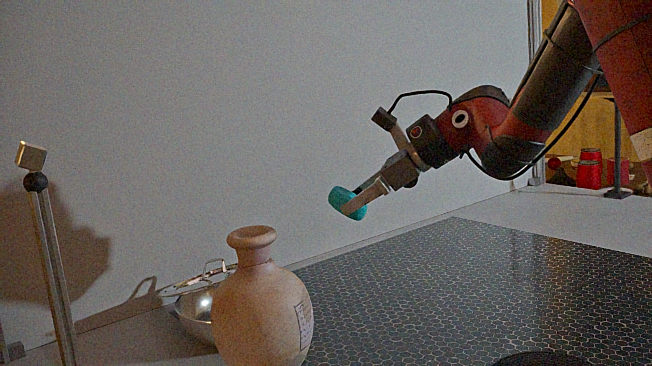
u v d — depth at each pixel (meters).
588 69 0.918
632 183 2.486
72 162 1.328
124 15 1.356
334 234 1.770
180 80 1.449
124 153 1.392
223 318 1.025
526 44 2.174
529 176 2.271
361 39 1.746
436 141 1.146
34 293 1.313
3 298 1.278
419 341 1.199
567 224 1.801
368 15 1.750
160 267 1.474
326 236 1.754
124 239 1.415
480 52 2.040
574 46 0.901
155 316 1.434
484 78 2.066
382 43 1.792
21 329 1.306
